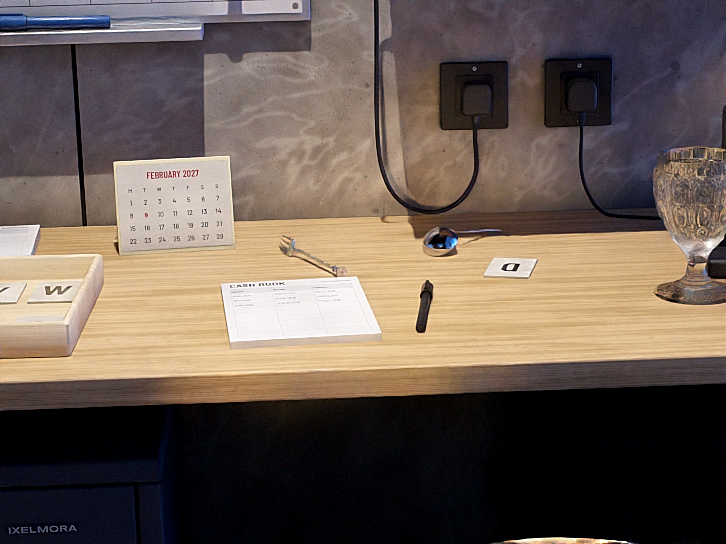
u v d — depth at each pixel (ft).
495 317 5.899
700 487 5.669
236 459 7.578
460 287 6.259
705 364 5.475
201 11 7.015
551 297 6.113
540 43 7.168
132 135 7.184
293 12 7.034
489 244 6.831
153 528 5.774
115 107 7.150
